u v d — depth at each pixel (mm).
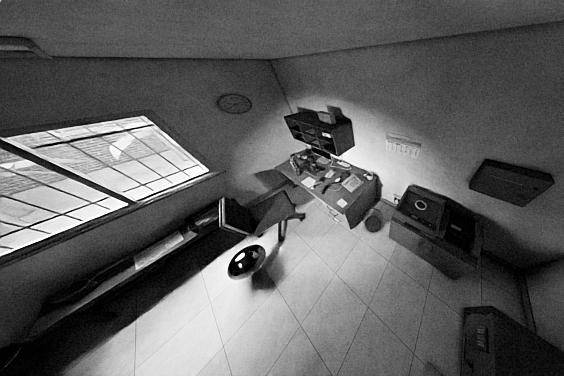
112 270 1259
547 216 956
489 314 902
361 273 1426
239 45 764
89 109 1013
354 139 1709
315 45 863
